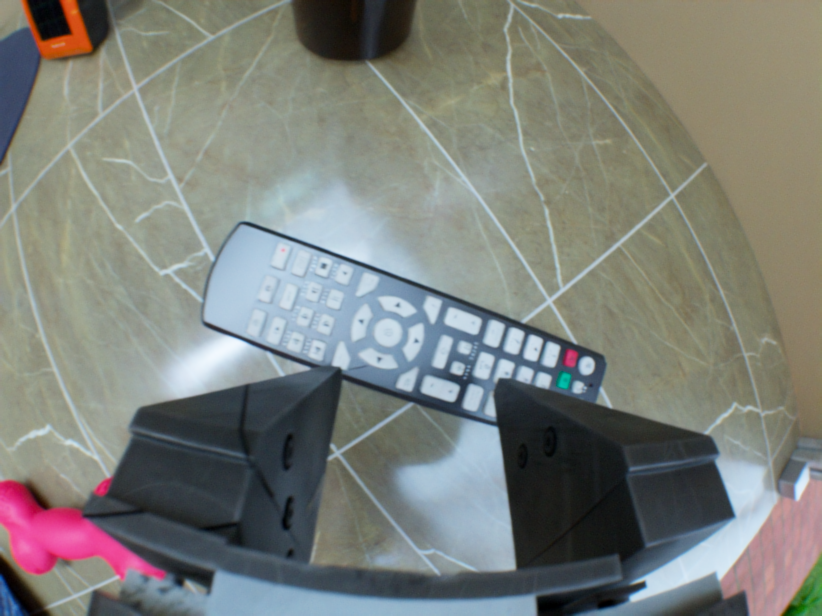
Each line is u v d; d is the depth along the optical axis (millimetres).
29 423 153
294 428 76
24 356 157
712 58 155
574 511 69
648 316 199
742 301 211
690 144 219
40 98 170
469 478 180
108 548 124
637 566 53
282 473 67
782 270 193
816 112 101
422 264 188
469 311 169
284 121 187
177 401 64
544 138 202
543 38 212
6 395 151
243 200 182
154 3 187
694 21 146
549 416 92
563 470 78
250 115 186
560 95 207
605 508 58
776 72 114
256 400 75
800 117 116
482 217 193
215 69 186
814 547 1170
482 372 166
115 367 166
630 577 61
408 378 161
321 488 111
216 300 152
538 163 200
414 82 197
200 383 171
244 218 181
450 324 166
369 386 162
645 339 197
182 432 53
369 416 178
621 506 53
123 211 174
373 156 190
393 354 163
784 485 196
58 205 168
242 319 154
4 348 154
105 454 160
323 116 190
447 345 165
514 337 170
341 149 189
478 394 165
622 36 211
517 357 172
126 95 179
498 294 190
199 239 177
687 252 207
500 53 206
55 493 151
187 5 189
